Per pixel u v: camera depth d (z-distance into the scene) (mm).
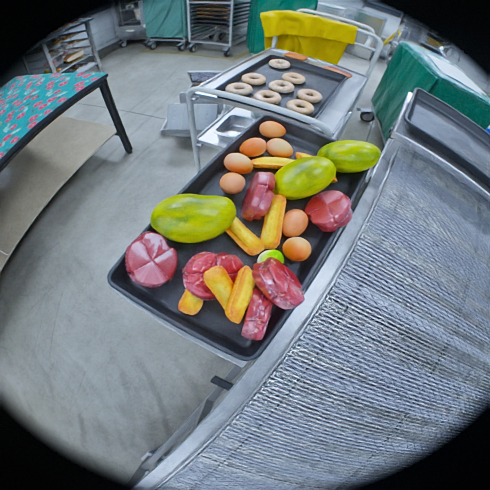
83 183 1509
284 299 343
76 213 1419
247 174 532
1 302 1145
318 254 442
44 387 973
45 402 930
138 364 1107
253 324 338
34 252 1299
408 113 443
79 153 1330
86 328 1156
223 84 814
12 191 1211
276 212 451
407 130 466
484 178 411
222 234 476
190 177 1548
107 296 1236
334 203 450
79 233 1367
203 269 386
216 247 465
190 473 272
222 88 822
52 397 955
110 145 1650
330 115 809
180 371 1110
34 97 917
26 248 1305
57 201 1448
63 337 1120
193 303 403
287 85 837
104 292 1243
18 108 883
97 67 2060
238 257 460
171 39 2223
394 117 1329
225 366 1135
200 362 1136
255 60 974
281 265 401
